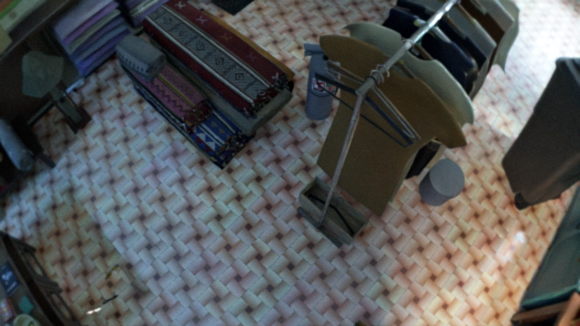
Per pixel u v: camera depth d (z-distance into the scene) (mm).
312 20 3443
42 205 2697
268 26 3410
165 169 2831
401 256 2564
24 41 2392
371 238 2620
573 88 1796
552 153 2130
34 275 2155
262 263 2551
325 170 2487
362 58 1415
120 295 2439
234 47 2608
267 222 2670
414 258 2556
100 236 2610
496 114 3044
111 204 2713
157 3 3303
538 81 3212
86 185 2773
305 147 2908
